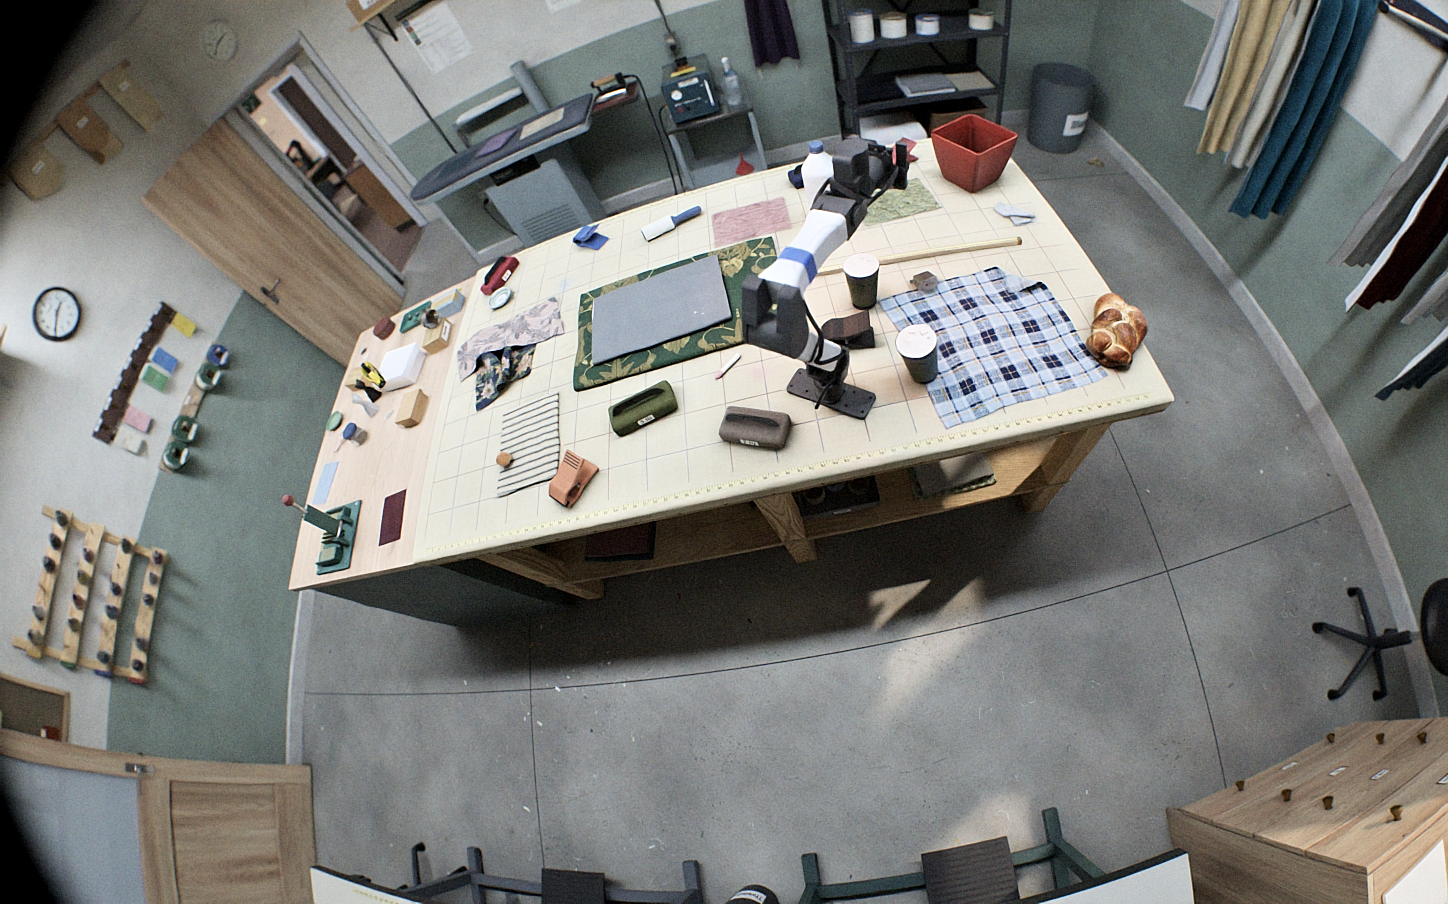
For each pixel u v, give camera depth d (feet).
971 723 5.012
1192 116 5.815
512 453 4.015
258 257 6.548
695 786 5.251
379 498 4.323
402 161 7.737
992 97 8.713
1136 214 7.561
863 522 5.218
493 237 10.157
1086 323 3.522
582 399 4.137
